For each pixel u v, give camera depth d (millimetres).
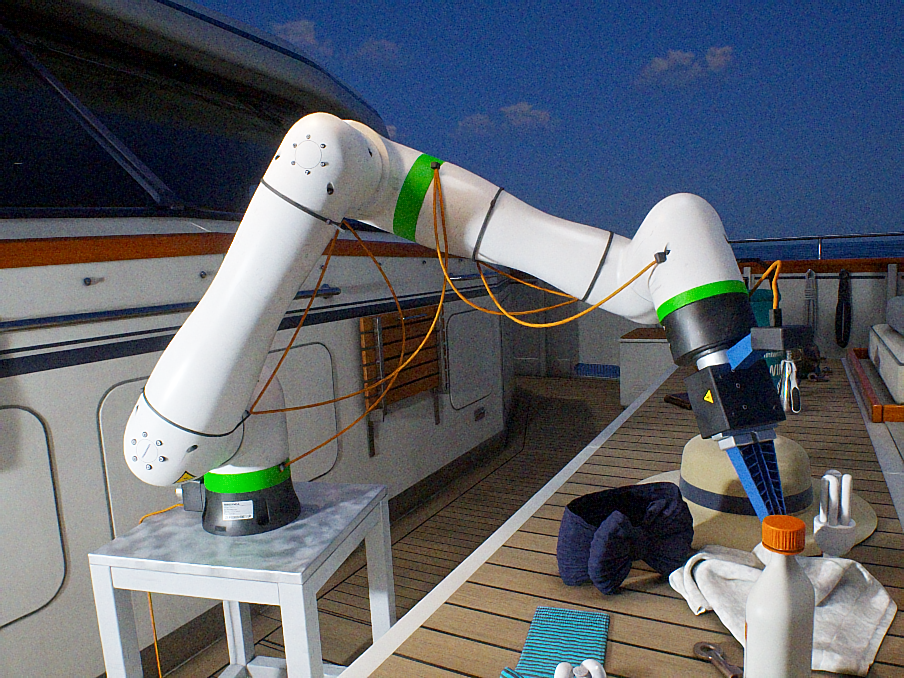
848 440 1201
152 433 772
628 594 704
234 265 746
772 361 1566
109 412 1401
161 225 1634
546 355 5201
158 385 769
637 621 651
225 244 1685
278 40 3395
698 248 714
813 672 550
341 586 1960
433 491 2673
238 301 749
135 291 1461
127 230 1516
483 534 2289
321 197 725
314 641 863
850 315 3696
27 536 1242
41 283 1271
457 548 2187
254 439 930
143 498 1476
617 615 664
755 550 723
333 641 1664
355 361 2200
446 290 2753
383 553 1140
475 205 866
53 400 1296
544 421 3819
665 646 605
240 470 960
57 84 1947
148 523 1024
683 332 710
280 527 988
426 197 867
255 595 856
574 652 601
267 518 987
